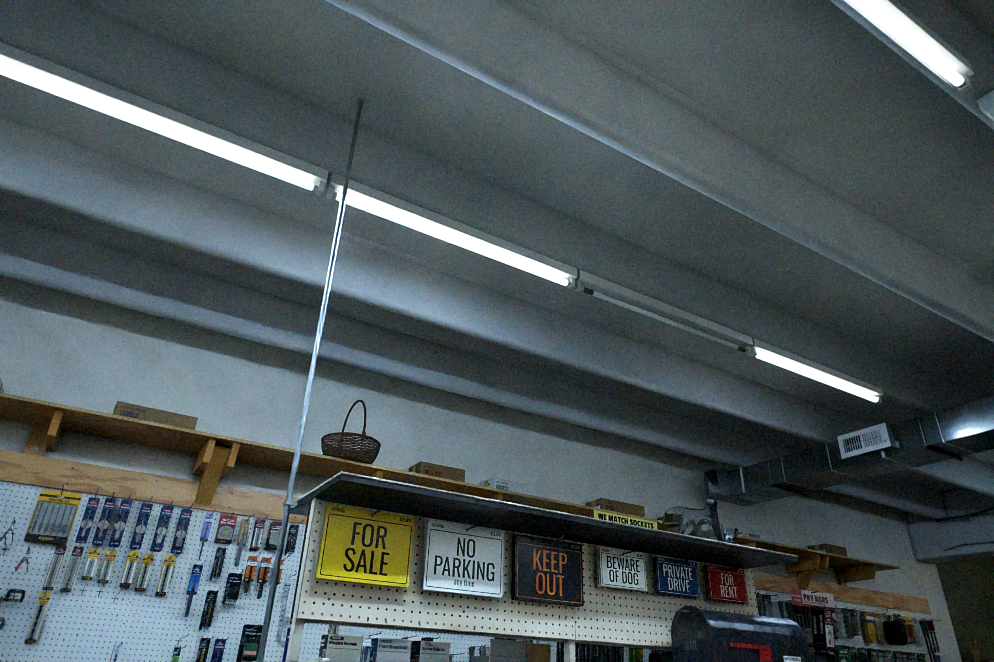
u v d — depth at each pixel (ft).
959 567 26.066
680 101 8.800
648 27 7.872
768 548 19.413
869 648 20.394
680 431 18.479
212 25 8.034
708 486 19.163
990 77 7.419
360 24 7.958
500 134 9.467
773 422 16.462
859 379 14.113
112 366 12.814
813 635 19.742
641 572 7.520
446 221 9.540
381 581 5.933
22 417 11.415
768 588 19.628
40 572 10.882
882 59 8.162
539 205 10.691
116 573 11.420
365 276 11.726
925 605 23.473
